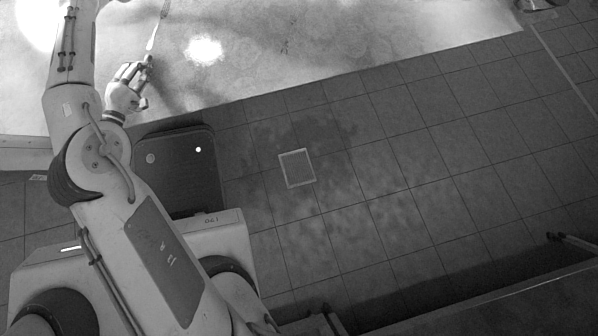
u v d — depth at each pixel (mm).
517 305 1035
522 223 1309
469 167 1398
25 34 734
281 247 1276
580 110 1501
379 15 755
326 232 1296
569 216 1320
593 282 1060
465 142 1441
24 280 442
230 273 421
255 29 740
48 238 1288
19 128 647
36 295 435
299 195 1352
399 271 1242
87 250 279
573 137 1450
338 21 748
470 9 762
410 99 1523
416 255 1264
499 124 1474
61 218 1317
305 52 716
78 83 366
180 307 255
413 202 1341
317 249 1272
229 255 454
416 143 1439
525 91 1539
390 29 740
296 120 1482
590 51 1625
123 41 727
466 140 1445
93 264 275
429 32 736
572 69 1585
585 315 1024
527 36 1659
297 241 1284
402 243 1281
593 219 1315
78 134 309
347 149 1429
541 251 1270
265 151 1425
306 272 1241
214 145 1204
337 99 1522
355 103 1515
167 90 680
